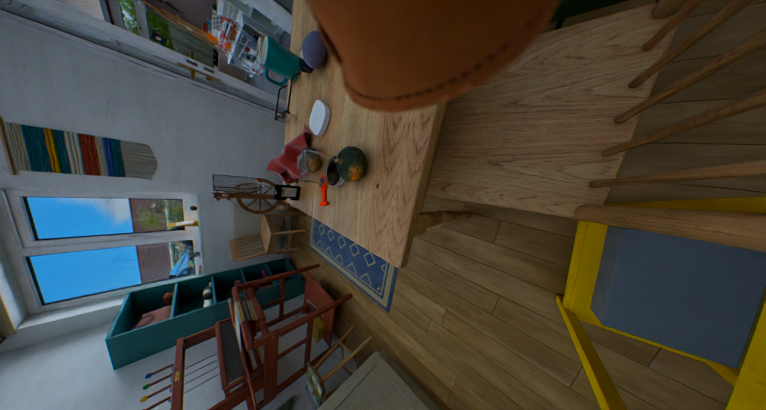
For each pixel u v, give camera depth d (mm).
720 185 435
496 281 811
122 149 1350
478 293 867
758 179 399
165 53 1079
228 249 2114
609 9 541
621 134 292
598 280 492
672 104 477
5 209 1137
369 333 1474
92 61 1156
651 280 386
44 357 1207
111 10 2818
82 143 1211
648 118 507
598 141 310
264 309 2019
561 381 669
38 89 1044
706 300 340
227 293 2138
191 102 1564
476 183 455
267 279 1602
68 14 817
